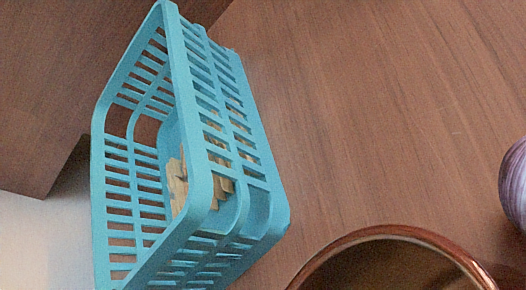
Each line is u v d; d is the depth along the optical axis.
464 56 0.211
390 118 0.241
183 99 0.265
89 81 0.467
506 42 0.192
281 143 0.308
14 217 0.576
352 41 0.279
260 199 0.305
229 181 0.332
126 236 0.344
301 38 0.321
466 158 0.198
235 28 0.400
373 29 0.267
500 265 0.140
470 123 0.200
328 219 0.258
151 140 0.478
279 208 0.279
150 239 0.355
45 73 0.444
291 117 0.307
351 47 0.279
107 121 0.521
